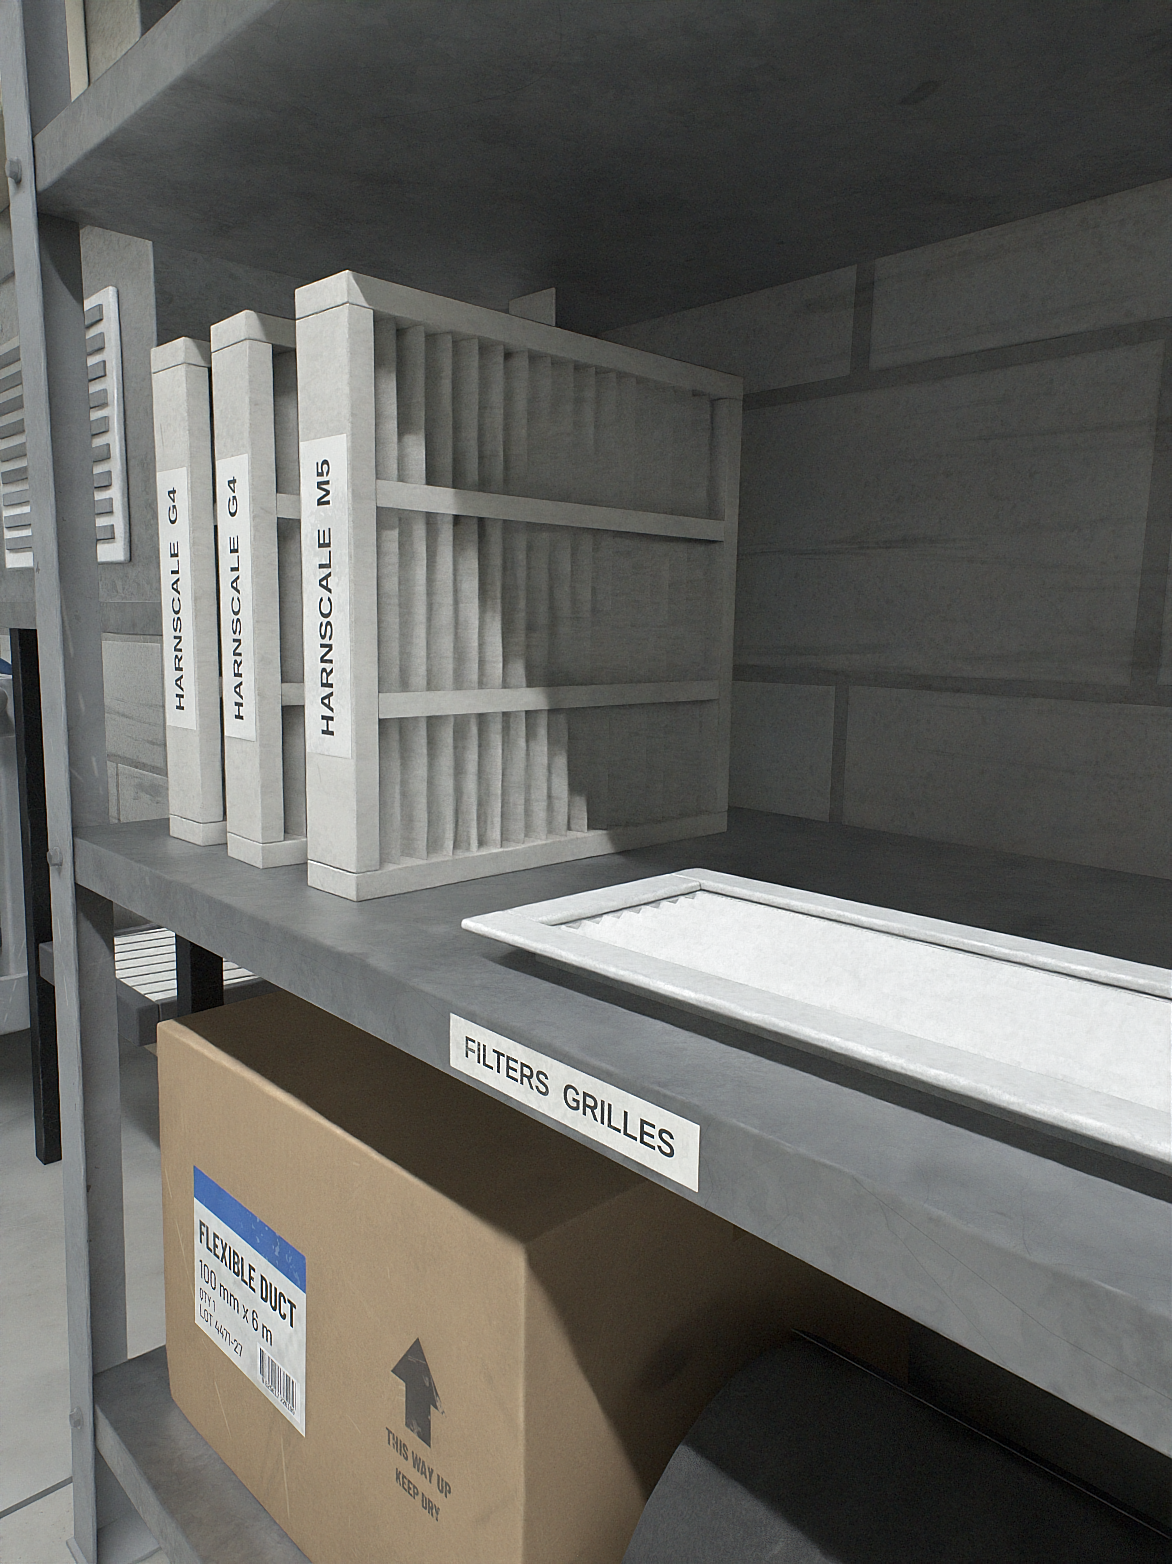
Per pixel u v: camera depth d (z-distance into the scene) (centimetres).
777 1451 44.2
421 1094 61.1
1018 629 69.2
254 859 61.4
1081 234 64.7
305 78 49.7
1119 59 47.4
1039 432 67.3
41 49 66.5
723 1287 56.9
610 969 39.0
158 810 172.6
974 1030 35.5
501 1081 38.5
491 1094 39.1
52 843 71.0
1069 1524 40.7
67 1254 75.2
